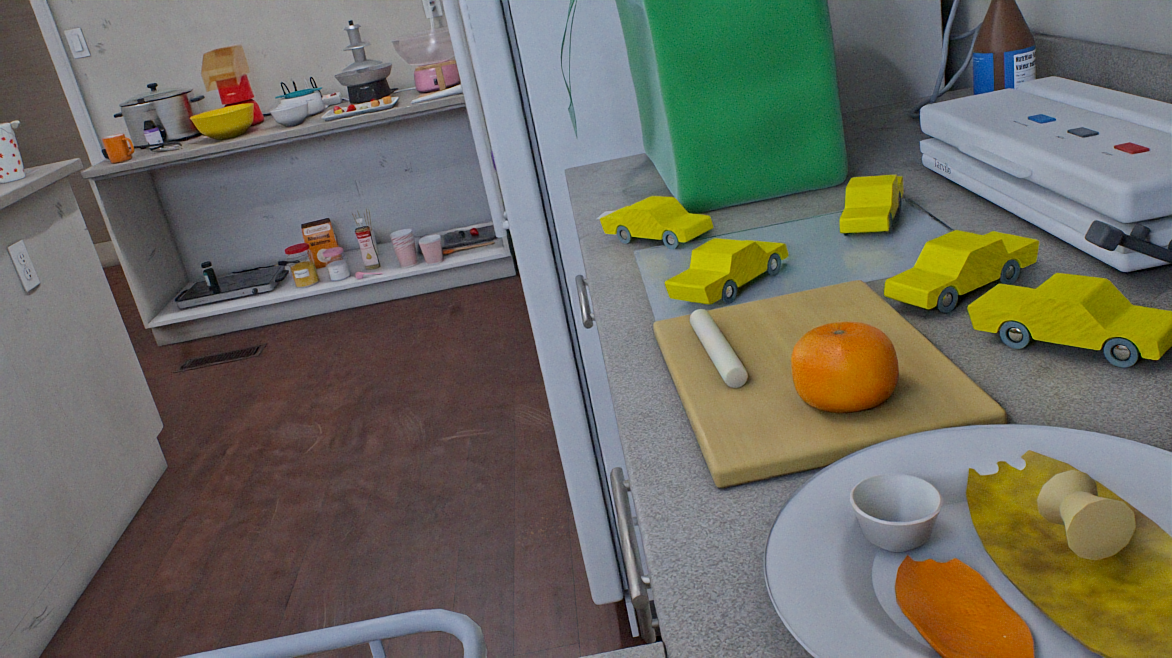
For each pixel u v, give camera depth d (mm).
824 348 566
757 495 543
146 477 2780
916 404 575
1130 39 1063
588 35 1408
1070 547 415
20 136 5280
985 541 455
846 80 1454
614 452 1653
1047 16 1224
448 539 2267
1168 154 731
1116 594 407
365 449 2782
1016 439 514
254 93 4174
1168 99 994
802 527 478
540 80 1427
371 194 4333
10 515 2136
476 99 1904
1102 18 1107
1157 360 597
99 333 2677
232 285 4076
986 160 869
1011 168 826
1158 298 674
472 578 2107
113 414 2666
